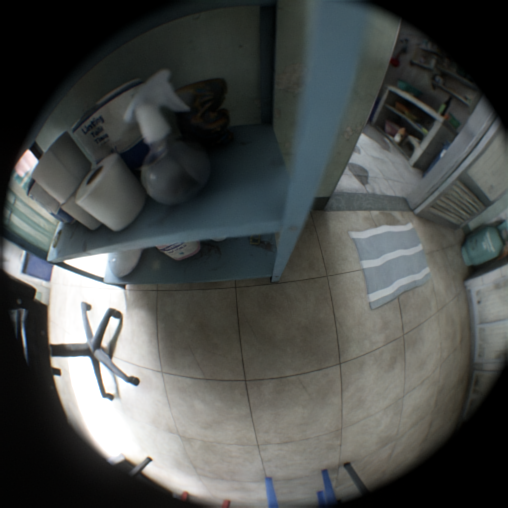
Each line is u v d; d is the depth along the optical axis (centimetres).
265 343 52.2
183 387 41.9
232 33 9.7
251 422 36.6
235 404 40.5
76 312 46.5
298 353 50.4
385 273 62.2
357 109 27.4
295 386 44.5
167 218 19.8
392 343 48.7
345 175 89.3
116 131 14.5
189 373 45.2
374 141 120.3
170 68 13.7
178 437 27.6
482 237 42.2
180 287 60.1
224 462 22.5
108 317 44.2
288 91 24.7
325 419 36.1
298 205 16.0
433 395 27.4
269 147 26.5
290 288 60.9
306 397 42.0
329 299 58.9
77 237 18.7
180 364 46.4
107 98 8.0
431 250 68.0
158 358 46.2
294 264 65.0
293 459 24.8
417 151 92.6
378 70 14.4
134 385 35.3
